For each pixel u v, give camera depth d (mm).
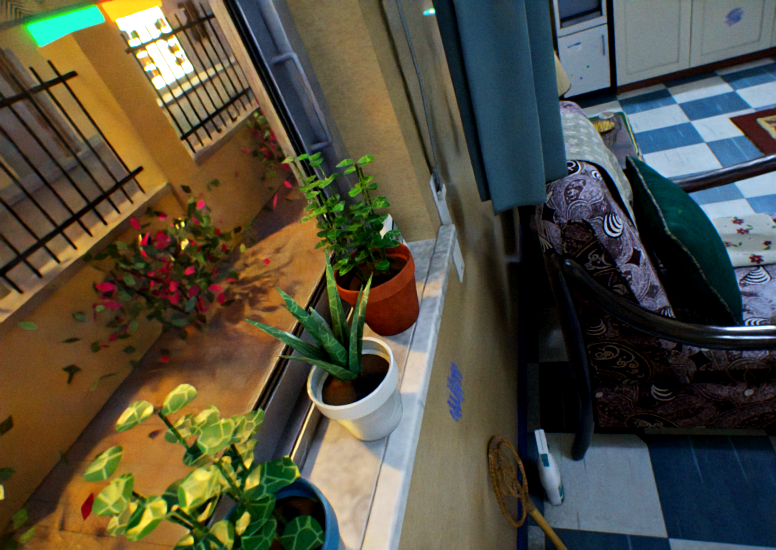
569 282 962
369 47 626
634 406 1150
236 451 339
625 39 3065
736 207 2003
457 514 726
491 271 1315
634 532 1195
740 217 1413
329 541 346
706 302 1094
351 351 456
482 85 748
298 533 329
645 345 1088
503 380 1280
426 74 885
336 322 478
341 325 453
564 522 1269
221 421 296
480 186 922
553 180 916
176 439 340
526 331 1858
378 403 463
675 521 1183
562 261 946
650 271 1001
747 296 1198
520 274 1983
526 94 742
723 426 1122
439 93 969
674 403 1111
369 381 499
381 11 677
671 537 1160
